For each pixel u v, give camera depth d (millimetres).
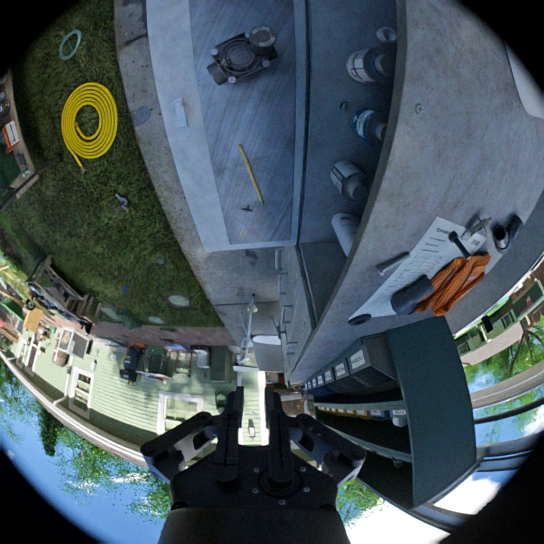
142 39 340
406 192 117
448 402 239
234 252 1554
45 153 560
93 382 3206
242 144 330
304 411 6304
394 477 245
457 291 207
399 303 224
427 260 187
